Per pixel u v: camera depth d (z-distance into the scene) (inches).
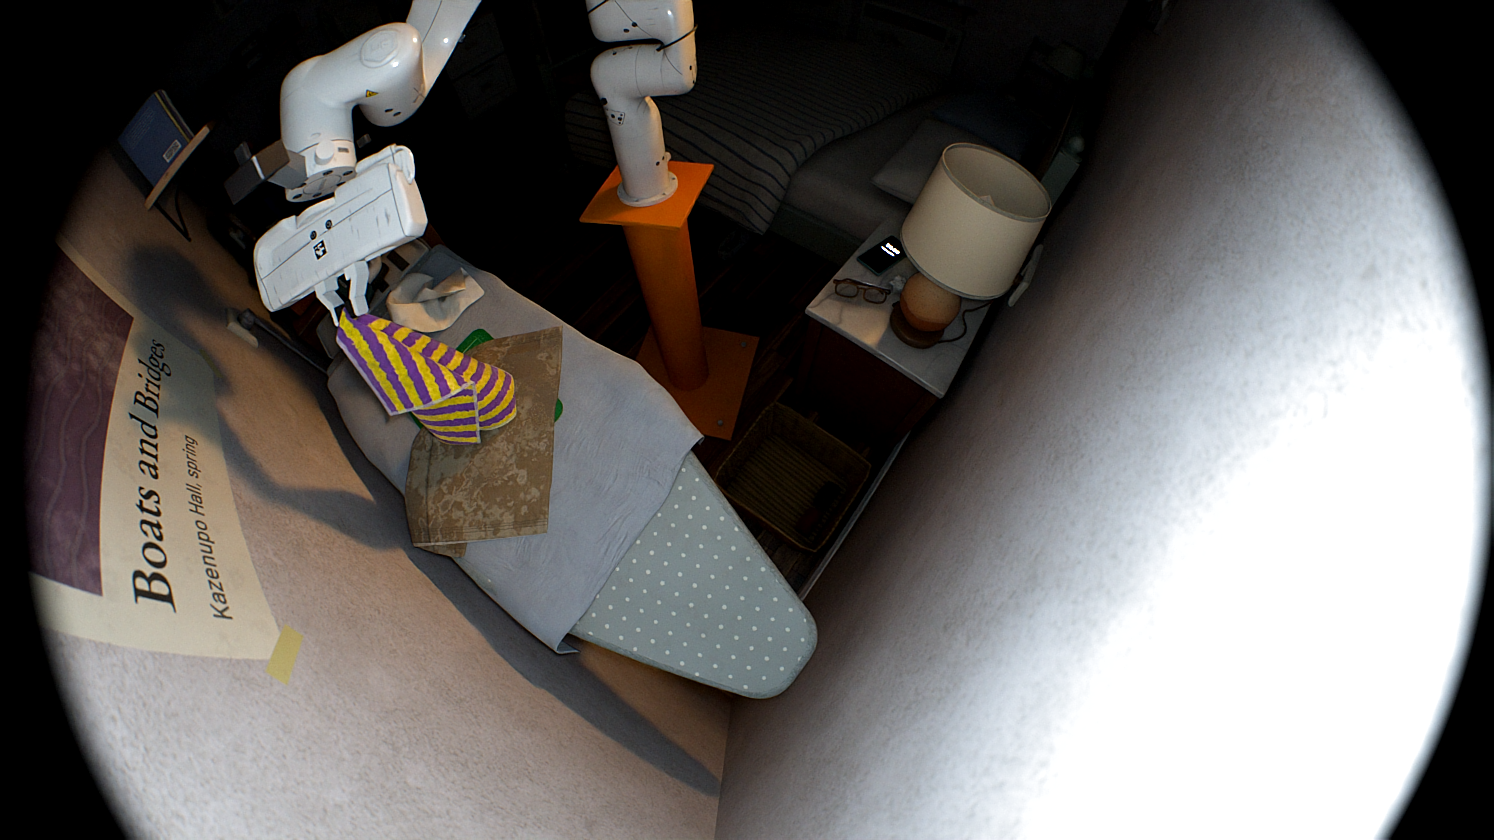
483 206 73.51
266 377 15.77
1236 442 4.21
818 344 40.86
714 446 57.06
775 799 12.93
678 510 19.35
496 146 81.82
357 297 10.28
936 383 34.36
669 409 20.85
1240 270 4.90
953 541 15.78
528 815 9.31
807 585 47.03
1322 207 2.06
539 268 66.87
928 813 6.18
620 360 21.77
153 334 5.31
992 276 23.39
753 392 59.71
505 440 19.91
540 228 70.35
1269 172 3.60
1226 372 4.94
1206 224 6.57
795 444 57.45
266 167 4.68
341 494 16.62
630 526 19.01
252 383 13.65
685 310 42.70
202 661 3.41
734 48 59.96
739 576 18.50
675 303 40.84
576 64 99.51
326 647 8.35
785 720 19.71
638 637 17.49
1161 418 6.76
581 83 62.50
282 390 17.11
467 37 62.20
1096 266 15.15
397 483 19.17
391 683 9.87
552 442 20.06
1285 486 2.87
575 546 18.63
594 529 18.92
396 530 19.60
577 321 63.11
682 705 30.22
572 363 21.64
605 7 14.38
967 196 19.66
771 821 11.63
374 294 23.95
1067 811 3.60
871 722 11.55
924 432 40.79
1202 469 4.90
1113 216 15.09
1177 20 8.96
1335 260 1.98
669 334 45.80
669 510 19.34
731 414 58.05
